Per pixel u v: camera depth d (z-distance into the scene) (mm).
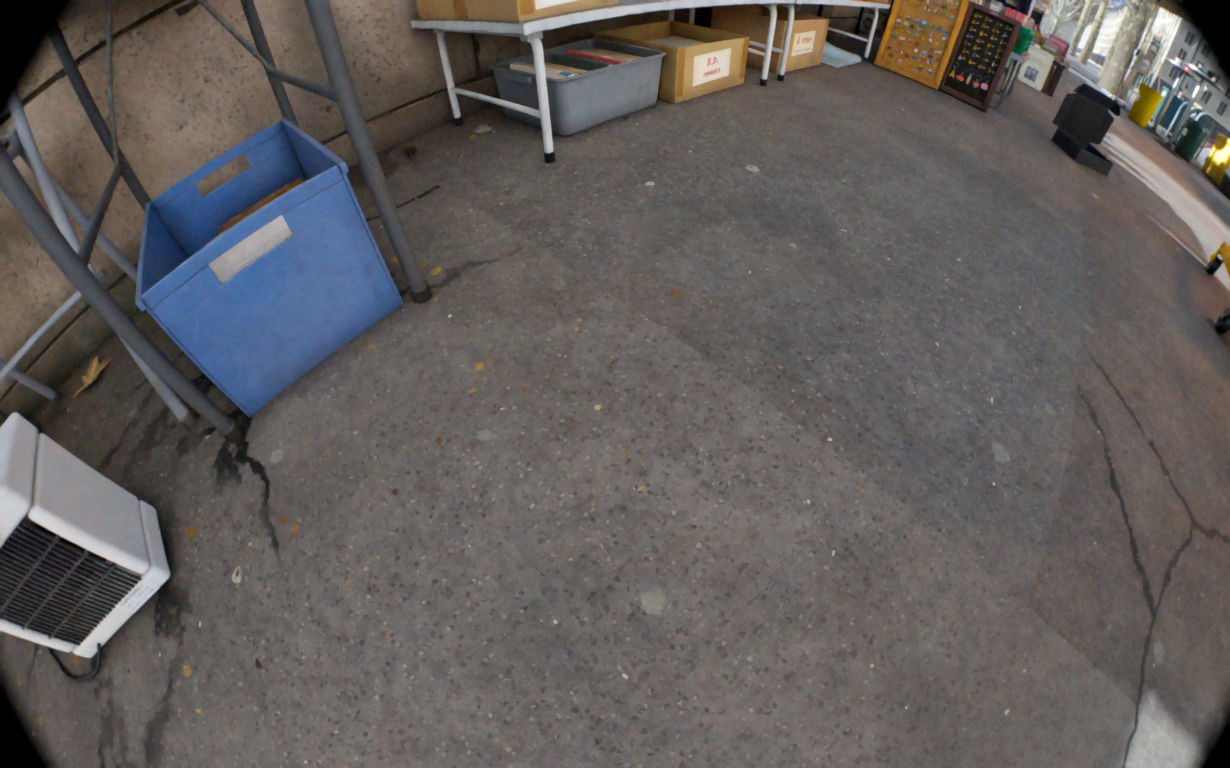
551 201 743
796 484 447
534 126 942
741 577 395
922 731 298
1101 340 578
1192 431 457
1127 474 425
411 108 910
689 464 462
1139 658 284
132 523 336
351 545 407
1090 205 928
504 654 356
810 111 1044
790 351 547
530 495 443
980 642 338
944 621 355
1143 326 612
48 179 268
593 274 628
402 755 297
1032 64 1964
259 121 668
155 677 294
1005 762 263
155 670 298
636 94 944
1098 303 640
